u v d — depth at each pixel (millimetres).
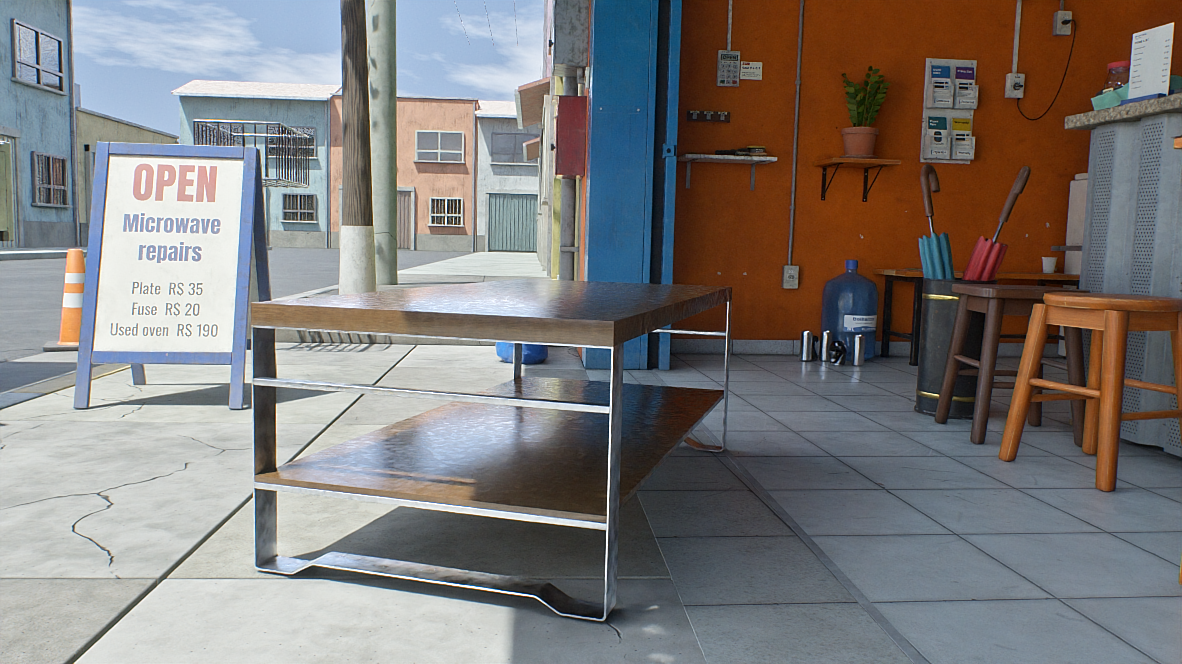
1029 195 4700
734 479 2139
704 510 1884
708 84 4462
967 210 4671
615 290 2068
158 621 1284
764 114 4507
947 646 1267
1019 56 4619
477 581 1385
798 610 1378
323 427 2606
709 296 2050
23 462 2134
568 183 4536
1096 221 2759
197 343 2846
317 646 1219
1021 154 4672
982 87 4614
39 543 1589
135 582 1424
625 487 1445
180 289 2867
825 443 2558
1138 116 2557
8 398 2900
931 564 1595
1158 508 1984
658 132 3905
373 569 1424
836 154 4567
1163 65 2544
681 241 4526
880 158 4594
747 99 4490
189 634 1245
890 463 2339
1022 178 2882
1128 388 2611
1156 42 2569
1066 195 4722
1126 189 2674
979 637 1299
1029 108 4652
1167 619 1380
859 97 4343
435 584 1447
